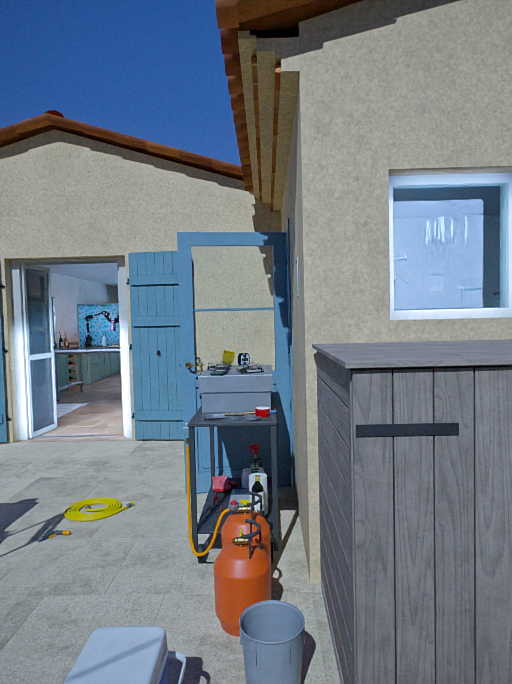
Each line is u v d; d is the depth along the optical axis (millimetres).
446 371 1348
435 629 1390
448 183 2413
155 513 3331
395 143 2299
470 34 2270
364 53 2281
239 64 2553
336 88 2290
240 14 2148
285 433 3764
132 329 5321
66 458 4757
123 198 5299
